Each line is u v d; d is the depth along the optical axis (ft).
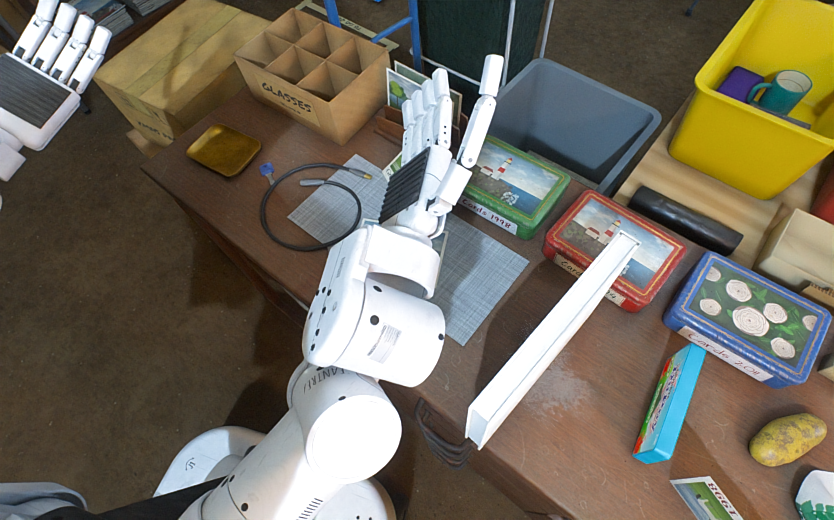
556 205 2.495
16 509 1.570
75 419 4.679
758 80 3.764
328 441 1.132
